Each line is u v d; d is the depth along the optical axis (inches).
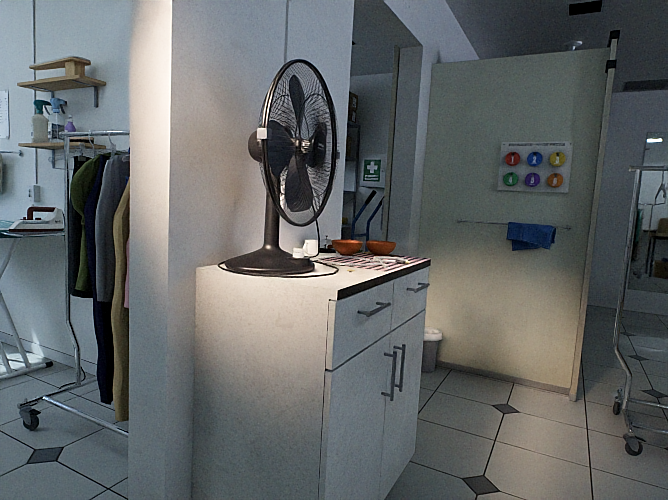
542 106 106.31
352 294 44.31
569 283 106.27
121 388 66.32
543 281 108.89
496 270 113.85
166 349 47.00
